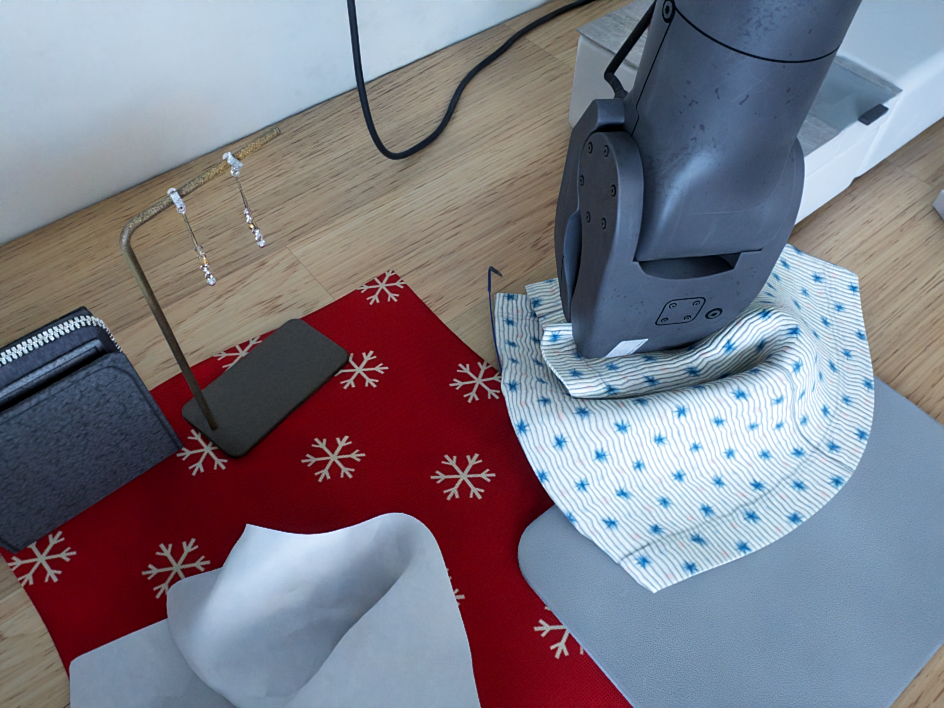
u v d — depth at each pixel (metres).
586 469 0.349
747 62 0.241
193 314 0.439
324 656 0.317
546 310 0.422
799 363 0.346
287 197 0.500
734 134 0.260
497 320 0.427
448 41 0.610
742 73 0.244
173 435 0.365
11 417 0.289
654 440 0.350
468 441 0.388
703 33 0.242
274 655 0.312
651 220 0.286
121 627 0.332
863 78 0.446
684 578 0.333
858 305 0.430
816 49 0.240
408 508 0.366
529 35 0.618
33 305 0.443
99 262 0.464
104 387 0.312
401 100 0.564
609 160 0.290
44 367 0.298
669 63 0.257
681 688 0.313
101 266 0.462
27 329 0.433
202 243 0.474
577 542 0.351
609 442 0.348
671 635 0.326
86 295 0.448
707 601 0.335
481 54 0.601
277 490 0.371
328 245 0.473
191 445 0.386
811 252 0.470
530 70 0.588
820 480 0.367
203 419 0.392
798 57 0.240
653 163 0.280
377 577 0.328
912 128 0.501
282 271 0.460
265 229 0.482
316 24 0.522
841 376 0.400
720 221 0.290
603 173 0.297
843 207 0.495
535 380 0.375
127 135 0.485
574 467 0.348
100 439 0.332
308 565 0.302
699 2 0.238
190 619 0.305
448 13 0.591
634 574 0.339
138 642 0.327
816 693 0.312
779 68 0.242
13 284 0.453
